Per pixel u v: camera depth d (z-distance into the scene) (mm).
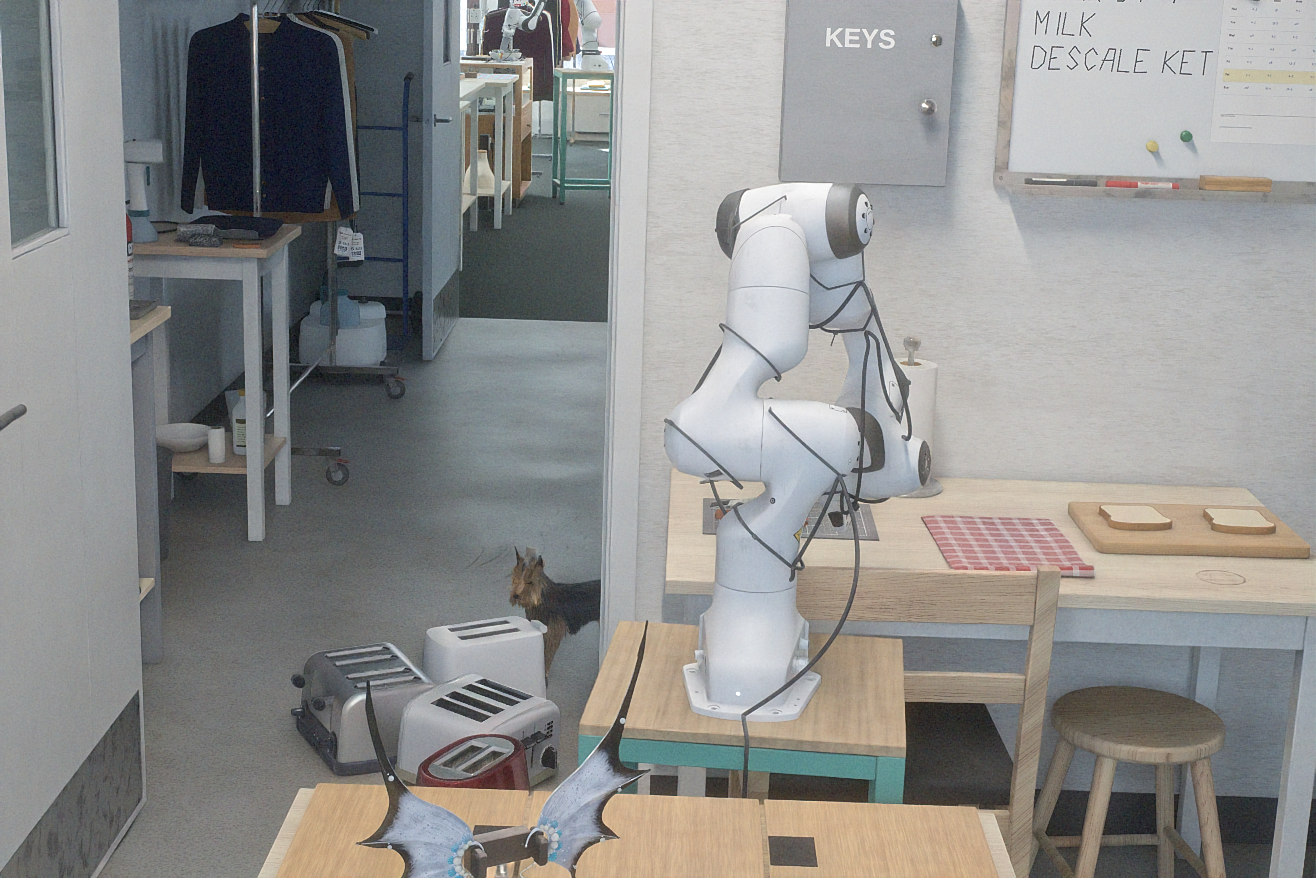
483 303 9585
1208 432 3715
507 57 13248
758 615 2563
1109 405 3706
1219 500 3633
